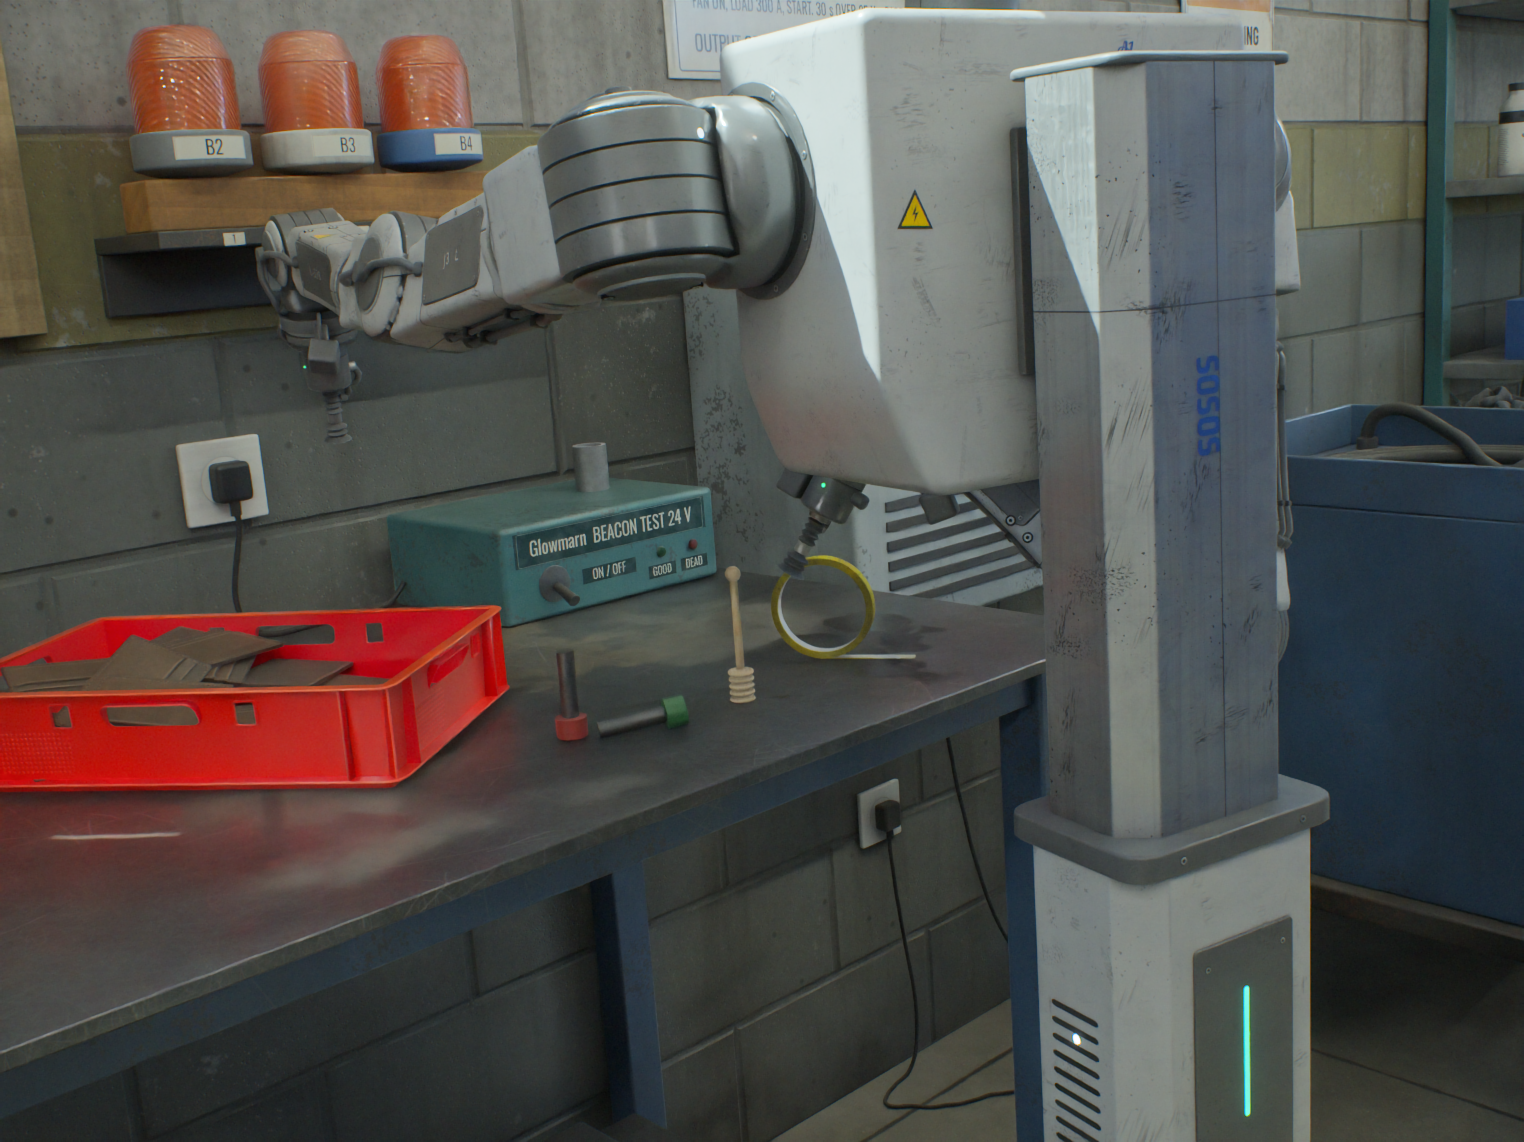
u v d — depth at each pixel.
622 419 1.978
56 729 1.173
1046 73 0.856
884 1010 2.446
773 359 0.985
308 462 1.693
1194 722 0.909
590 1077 2.050
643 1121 2.001
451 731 1.241
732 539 2.035
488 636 1.321
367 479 1.743
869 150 0.870
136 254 1.532
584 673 1.418
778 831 2.244
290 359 1.668
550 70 1.853
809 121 0.910
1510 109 3.349
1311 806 0.947
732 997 2.214
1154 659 0.887
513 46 1.816
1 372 1.472
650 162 0.879
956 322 0.912
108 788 1.182
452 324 1.119
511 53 1.815
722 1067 2.215
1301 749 2.362
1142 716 0.895
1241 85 0.859
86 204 1.508
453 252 1.076
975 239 0.911
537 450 1.895
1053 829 0.934
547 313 1.027
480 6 1.781
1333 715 2.315
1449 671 2.180
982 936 2.598
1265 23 2.903
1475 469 2.103
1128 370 0.856
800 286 0.946
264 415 1.654
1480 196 3.620
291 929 0.914
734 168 0.906
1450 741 2.198
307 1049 1.762
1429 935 2.243
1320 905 2.356
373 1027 1.818
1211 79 0.847
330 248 1.301
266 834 1.070
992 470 0.941
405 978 1.842
